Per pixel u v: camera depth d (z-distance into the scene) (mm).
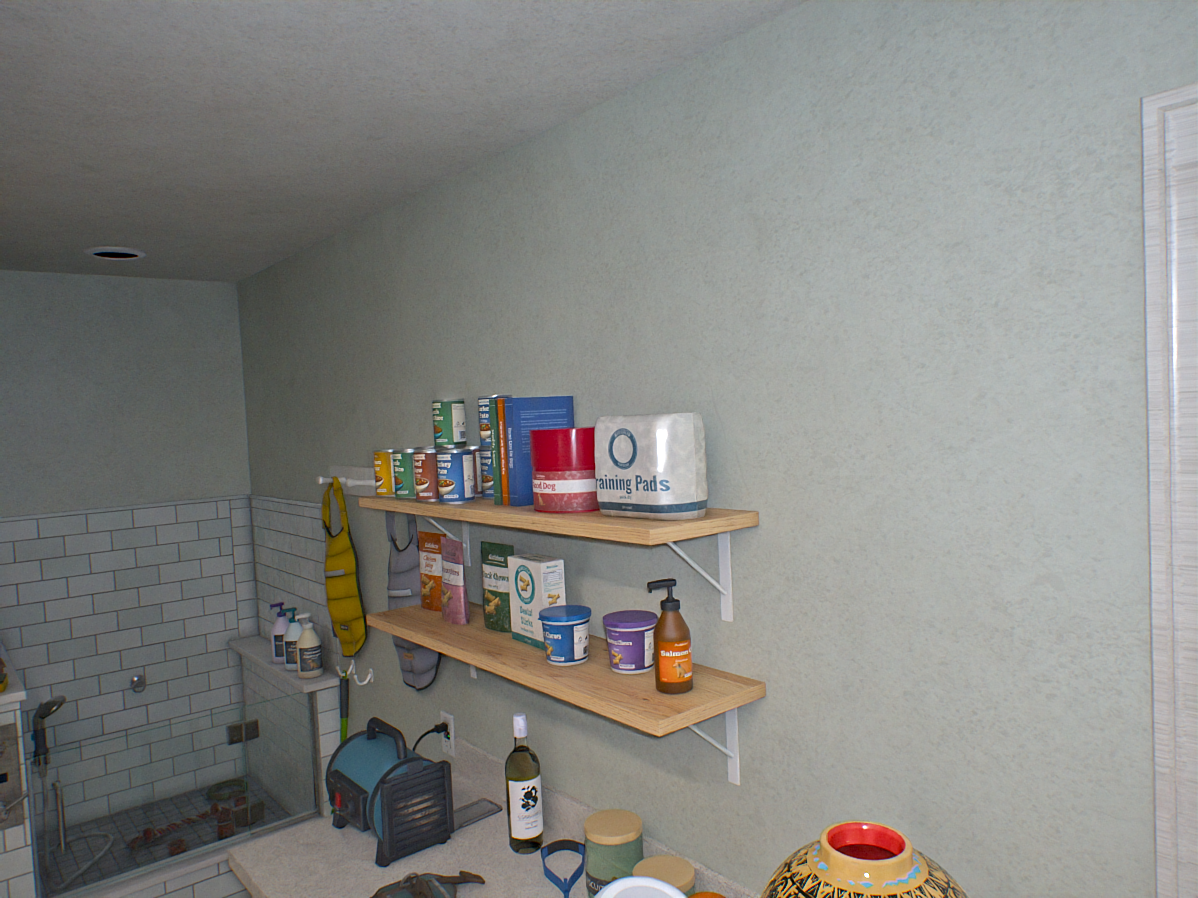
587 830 1583
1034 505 1079
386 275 2442
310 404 2961
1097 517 1023
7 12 1203
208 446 3436
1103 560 1021
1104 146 990
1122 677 1013
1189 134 911
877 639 1269
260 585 3495
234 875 2693
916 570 1212
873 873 983
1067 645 1059
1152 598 964
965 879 1186
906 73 1173
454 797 2124
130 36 1293
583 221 1737
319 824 2016
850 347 1271
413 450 1955
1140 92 958
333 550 2677
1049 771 1087
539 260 1863
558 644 1584
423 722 2451
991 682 1138
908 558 1221
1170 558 952
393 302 2419
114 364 3225
